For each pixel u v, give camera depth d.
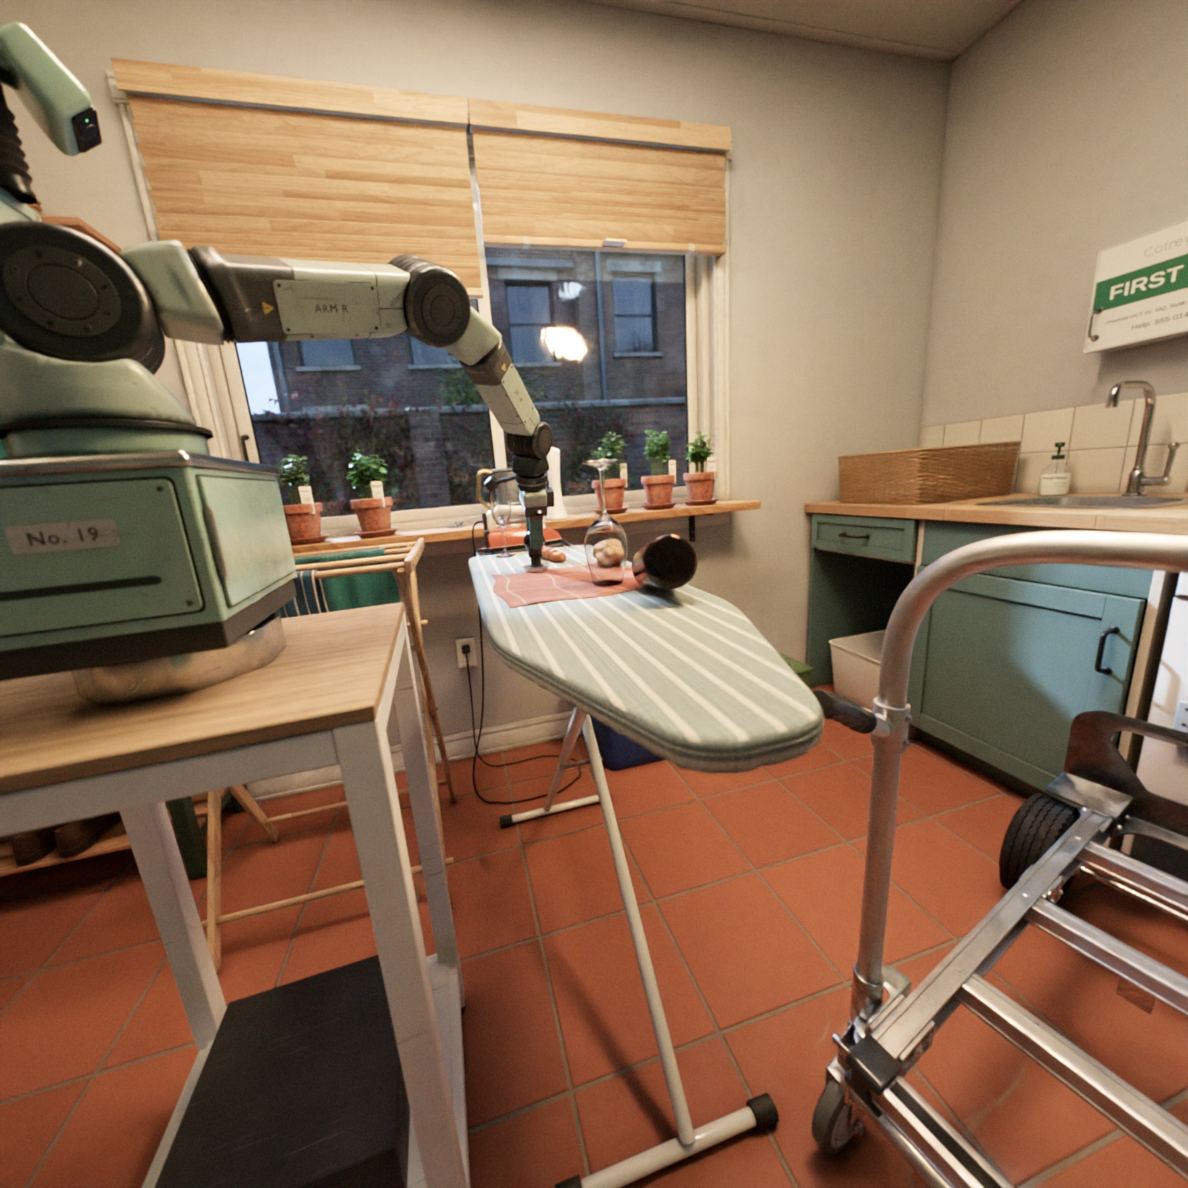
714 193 1.679
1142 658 1.118
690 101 1.650
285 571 0.623
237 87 1.284
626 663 0.493
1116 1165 0.699
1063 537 0.435
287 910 1.251
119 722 0.424
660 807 1.527
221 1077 0.685
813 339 1.946
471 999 0.997
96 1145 0.812
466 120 1.431
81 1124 0.842
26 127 1.248
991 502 1.536
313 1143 0.607
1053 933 0.802
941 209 1.967
